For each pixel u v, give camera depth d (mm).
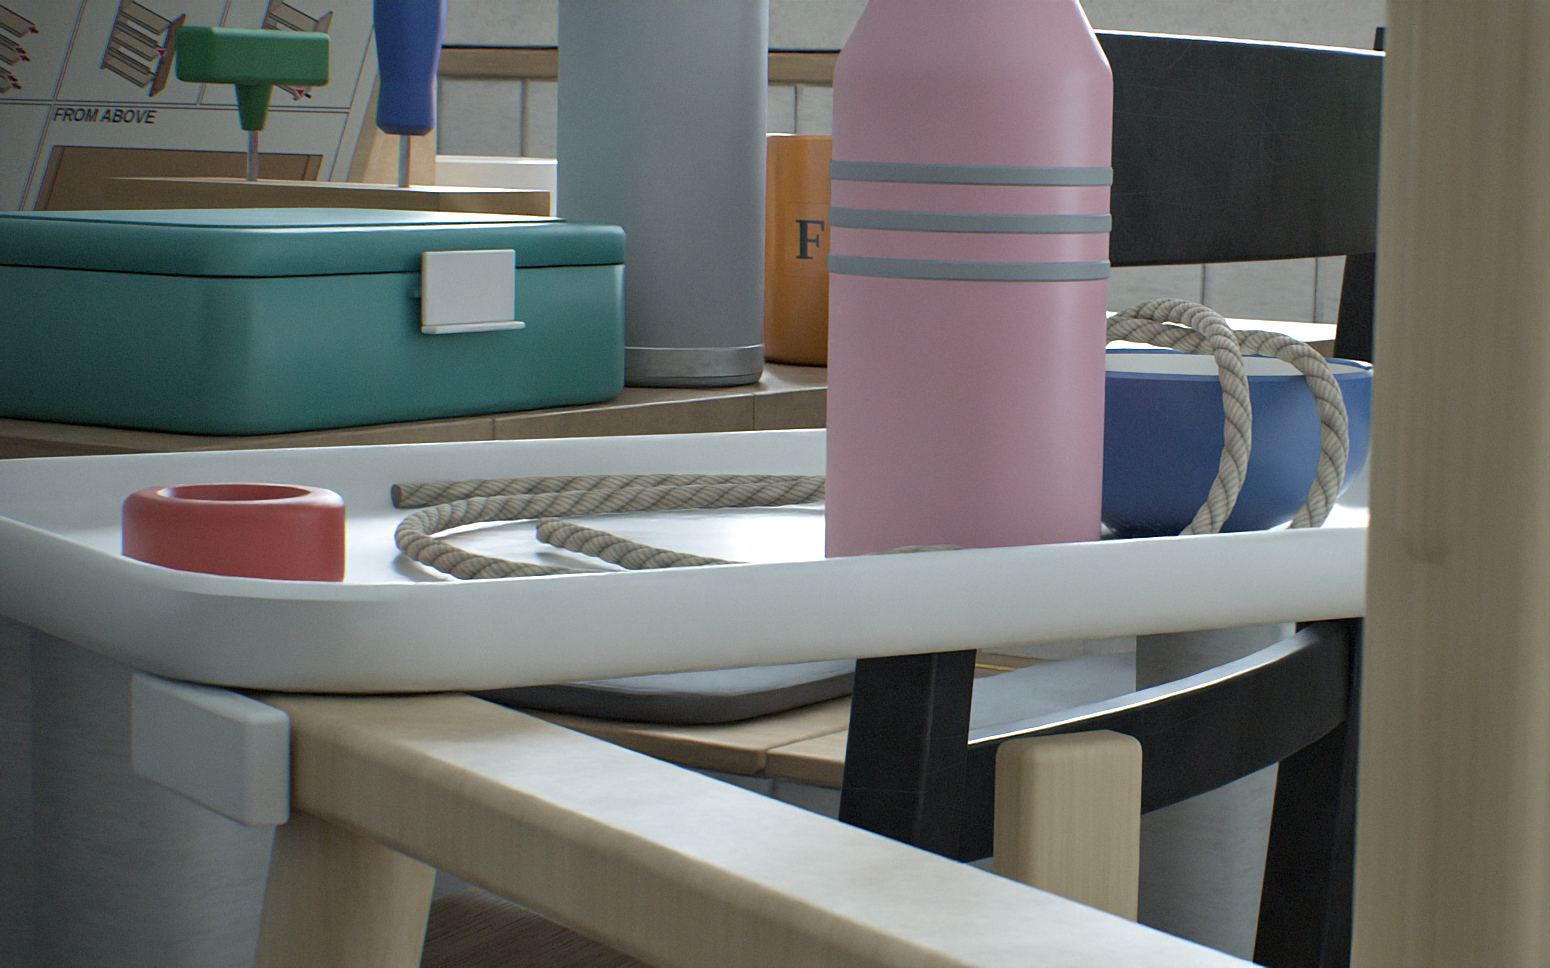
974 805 1212
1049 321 780
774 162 1405
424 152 1720
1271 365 931
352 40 1649
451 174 1871
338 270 1077
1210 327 859
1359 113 1395
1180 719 1325
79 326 1070
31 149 1734
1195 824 1755
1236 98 1280
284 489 762
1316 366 843
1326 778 1531
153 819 1090
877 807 1178
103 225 1066
